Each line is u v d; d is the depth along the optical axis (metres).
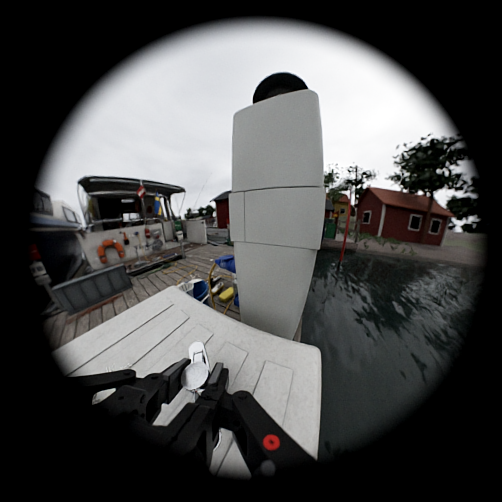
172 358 0.119
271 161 0.177
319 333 0.957
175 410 0.055
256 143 0.175
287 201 0.189
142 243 1.989
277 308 0.270
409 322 0.713
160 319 0.191
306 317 1.198
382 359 0.511
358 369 0.519
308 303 1.437
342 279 1.976
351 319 1.046
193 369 0.056
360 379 0.443
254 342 0.172
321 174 0.159
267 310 0.287
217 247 2.838
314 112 0.118
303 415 0.061
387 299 1.201
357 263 2.715
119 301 0.690
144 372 0.085
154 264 1.717
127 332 0.132
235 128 0.179
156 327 0.166
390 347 0.574
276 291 0.255
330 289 1.704
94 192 1.453
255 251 0.247
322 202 0.165
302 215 0.186
